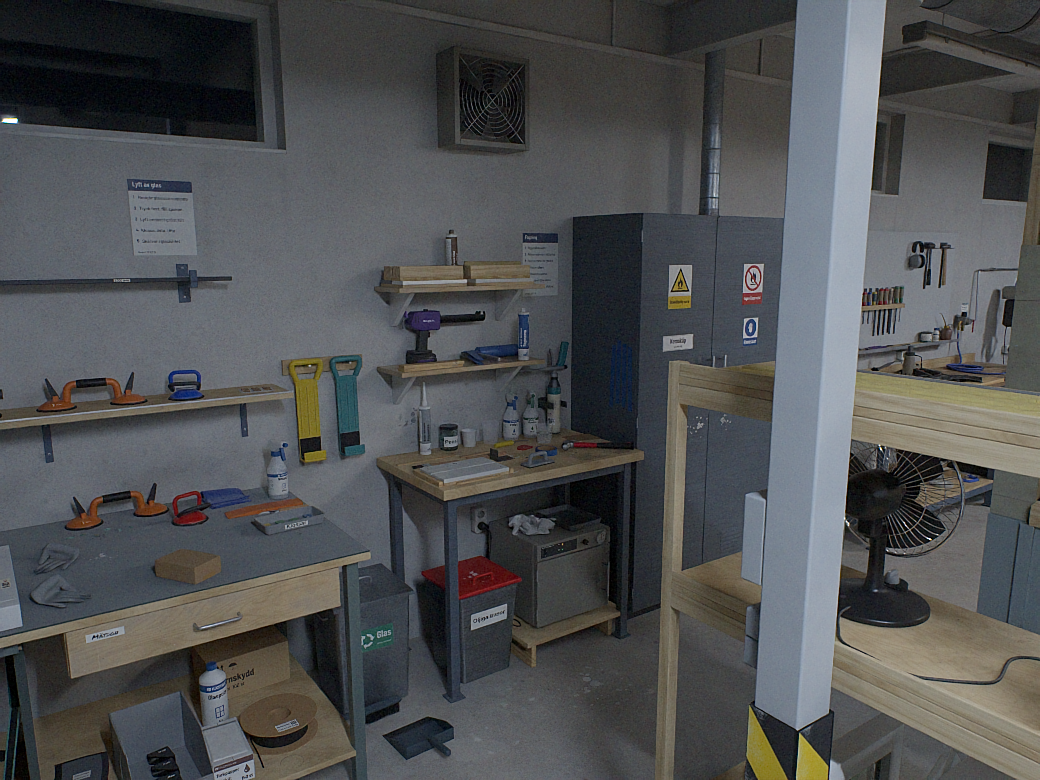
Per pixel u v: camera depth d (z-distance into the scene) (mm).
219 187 2859
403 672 3138
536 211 3681
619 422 3688
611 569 3858
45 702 2790
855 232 1285
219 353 2950
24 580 2219
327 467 3273
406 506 3522
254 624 2268
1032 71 4014
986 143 5977
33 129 2592
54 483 2699
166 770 2449
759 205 4584
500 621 3298
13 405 2594
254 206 2940
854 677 1481
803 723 1427
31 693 2759
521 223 3643
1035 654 1525
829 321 1281
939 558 4588
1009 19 2625
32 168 2524
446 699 3146
